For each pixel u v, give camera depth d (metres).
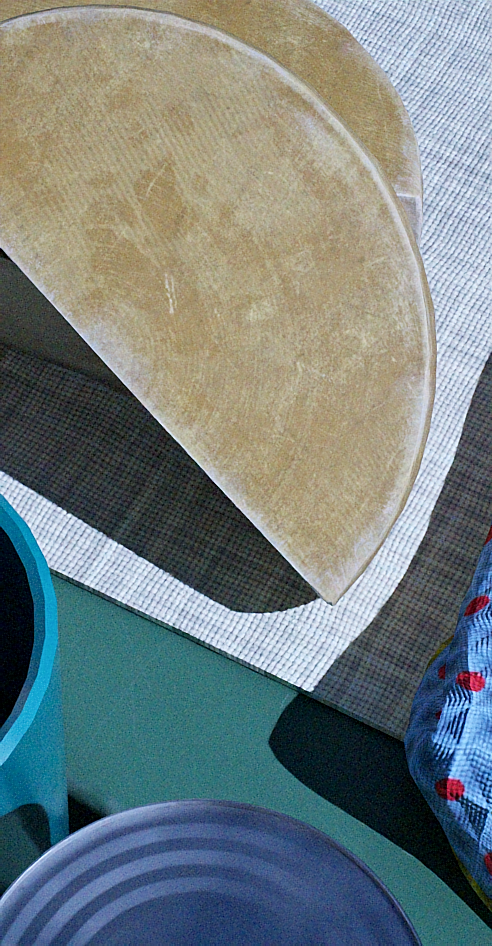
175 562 0.573
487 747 0.511
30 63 0.536
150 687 0.558
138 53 0.536
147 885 0.418
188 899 0.417
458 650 0.531
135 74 0.536
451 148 0.643
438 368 0.604
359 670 0.558
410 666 0.558
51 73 0.536
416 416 0.541
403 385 0.540
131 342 0.539
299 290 0.538
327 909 0.416
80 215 0.537
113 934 0.413
